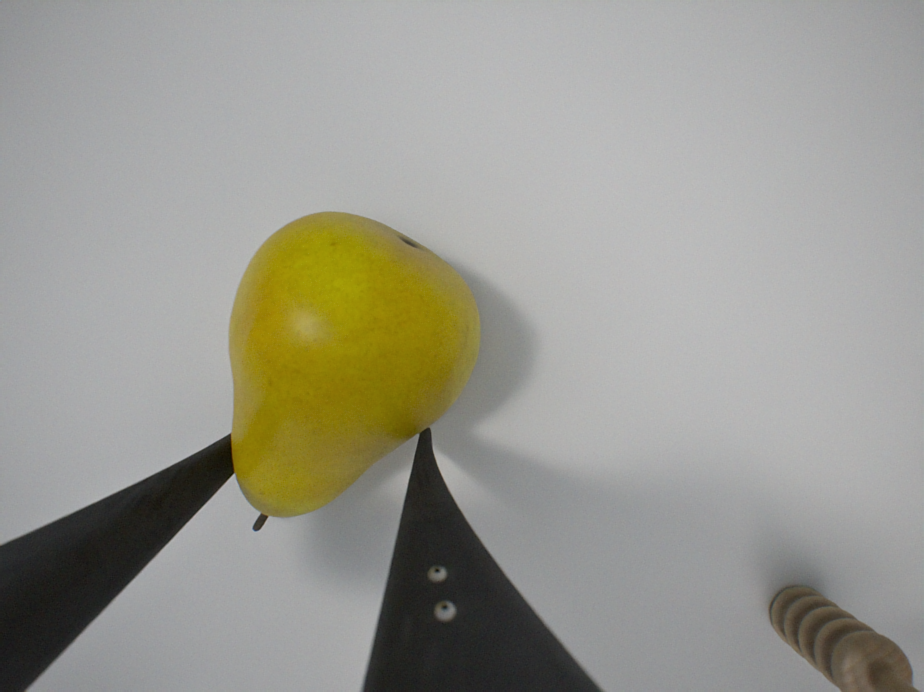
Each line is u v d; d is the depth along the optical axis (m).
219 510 0.143
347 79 0.153
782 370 0.140
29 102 0.156
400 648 0.054
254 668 0.139
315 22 0.155
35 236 0.153
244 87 0.154
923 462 0.136
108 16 0.158
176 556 0.143
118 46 0.157
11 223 0.153
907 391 0.138
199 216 0.151
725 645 0.134
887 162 0.144
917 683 0.132
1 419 0.148
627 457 0.140
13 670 0.063
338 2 0.155
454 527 0.079
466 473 0.141
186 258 0.150
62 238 0.152
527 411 0.142
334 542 0.141
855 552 0.135
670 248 0.144
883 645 0.109
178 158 0.153
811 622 0.121
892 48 0.146
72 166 0.154
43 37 0.158
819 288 0.141
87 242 0.152
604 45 0.150
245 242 0.150
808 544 0.136
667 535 0.137
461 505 0.140
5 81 0.157
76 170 0.154
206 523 0.143
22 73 0.157
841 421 0.138
